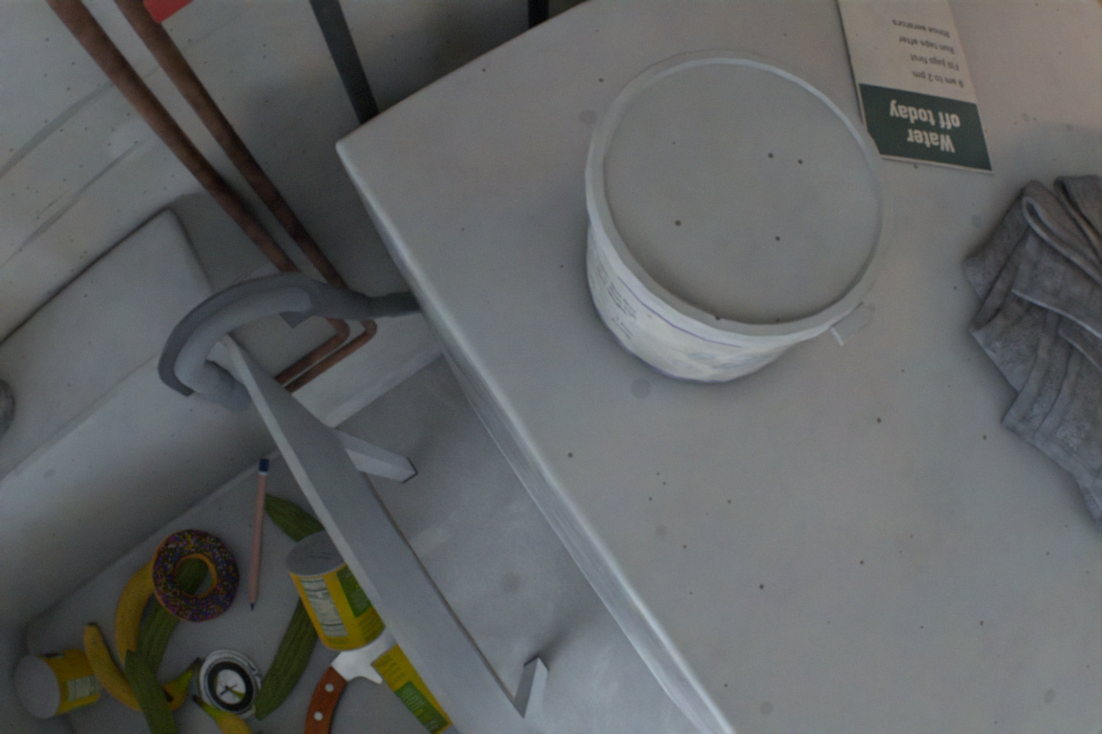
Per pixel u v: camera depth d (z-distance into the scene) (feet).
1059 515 1.349
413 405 4.643
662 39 1.605
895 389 1.419
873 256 1.066
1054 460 1.320
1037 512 1.352
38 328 1.768
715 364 1.246
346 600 2.293
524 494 4.517
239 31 1.517
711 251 1.073
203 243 2.143
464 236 1.495
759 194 1.094
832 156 1.110
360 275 3.049
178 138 1.524
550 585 4.390
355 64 1.705
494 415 2.039
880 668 1.290
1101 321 1.302
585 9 1.625
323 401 4.083
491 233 1.496
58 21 1.135
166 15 1.054
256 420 2.398
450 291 1.469
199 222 2.041
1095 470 1.266
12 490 1.705
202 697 2.482
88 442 1.803
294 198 2.270
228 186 1.840
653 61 1.590
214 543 2.514
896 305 1.459
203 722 2.462
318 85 1.874
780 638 1.311
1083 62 1.630
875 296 1.463
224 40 1.510
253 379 1.735
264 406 1.718
